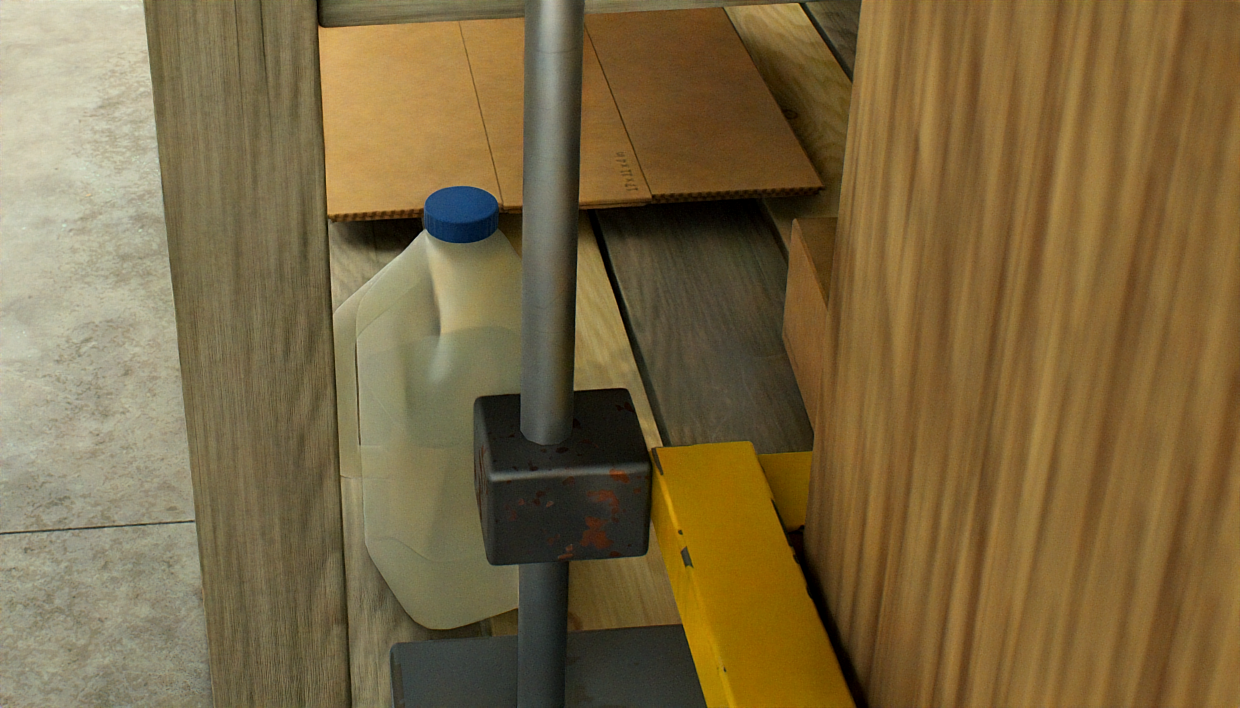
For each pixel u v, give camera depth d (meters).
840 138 1.542
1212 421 0.297
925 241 0.432
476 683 0.685
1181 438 0.308
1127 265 0.325
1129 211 0.323
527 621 0.639
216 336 0.729
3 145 2.100
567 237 0.562
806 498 0.580
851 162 0.487
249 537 0.780
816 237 1.209
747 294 1.332
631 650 0.697
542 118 0.541
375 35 1.690
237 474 0.764
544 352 0.581
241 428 0.752
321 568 0.791
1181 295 0.305
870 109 0.468
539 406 0.592
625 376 1.246
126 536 1.483
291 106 0.681
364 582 1.070
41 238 1.910
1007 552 0.390
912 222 0.440
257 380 0.741
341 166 1.468
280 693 0.826
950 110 0.410
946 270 0.419
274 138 0.687
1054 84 0.353
